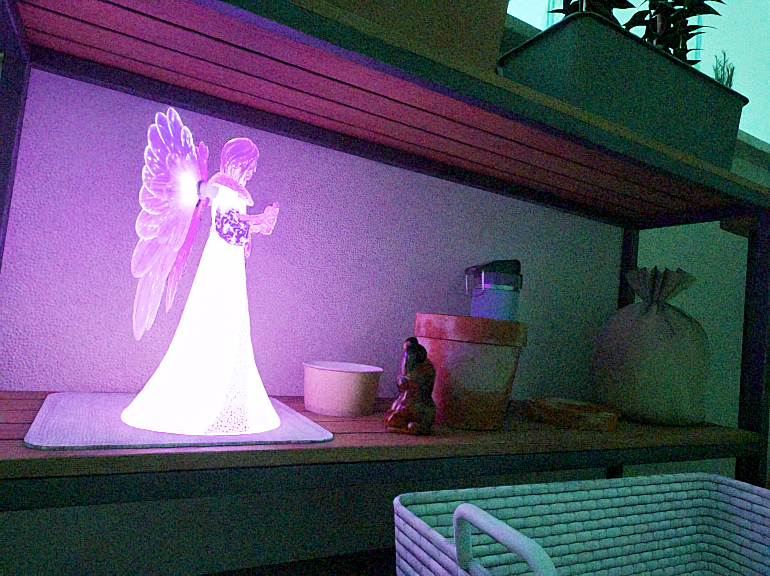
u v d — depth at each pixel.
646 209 1.095
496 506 0.527
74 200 0.666
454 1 0.620
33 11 0.552
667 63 0.818
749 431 0.909
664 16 0.965
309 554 0.819
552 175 0.930
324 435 0.542
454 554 0.372
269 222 0.546
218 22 0.537
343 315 0.851
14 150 0.613
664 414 0.857
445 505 0.500
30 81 0.644
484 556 0.514
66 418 0.504
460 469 0.584
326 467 0.505
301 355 0.815
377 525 0.879
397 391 0.900
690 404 0.882
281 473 0.483
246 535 0.771
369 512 0.872
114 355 0.687
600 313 1.159
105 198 0.683
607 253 1.172
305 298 0.819
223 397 0.510
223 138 0.758
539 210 1.069
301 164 0.817
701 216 1.041
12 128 0.611
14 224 0.635
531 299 1.057
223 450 0.459
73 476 0.403
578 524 0.576
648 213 1.126
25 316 0.640
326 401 0.669
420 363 0.619
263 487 0.474
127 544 0.693
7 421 0.483
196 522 0.736
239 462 0.465
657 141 0.768
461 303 0.969
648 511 0.631
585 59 0.733
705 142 0.881
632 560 0.609
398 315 0.902
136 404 0.517
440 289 0.946
